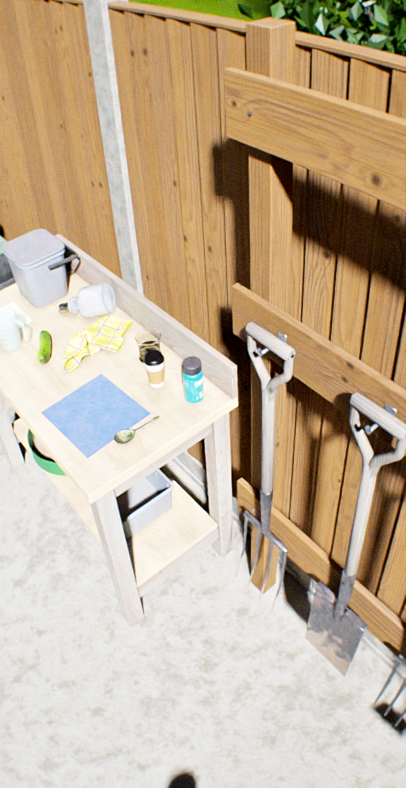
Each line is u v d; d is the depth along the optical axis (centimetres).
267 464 166.2
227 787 180.2
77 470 173.8
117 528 188.0
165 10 149.7
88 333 210.9
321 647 187.4
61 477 250.6
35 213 286.2
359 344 149.1
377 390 125.7
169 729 195.1
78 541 252.6
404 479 157.1
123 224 212.8
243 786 180.0
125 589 207.6
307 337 136.9
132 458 175.8
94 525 232.5
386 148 97.1
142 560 220.1
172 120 168.7
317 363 138.1
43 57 211.8
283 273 144.3
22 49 220.8
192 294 201.7
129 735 194.2
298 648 212.9
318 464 185.5
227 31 135.0
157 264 211.8
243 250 169.8
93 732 195.4
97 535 229.1
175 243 196.5
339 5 346.1
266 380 149.5
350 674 204.1
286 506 215.1
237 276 177.2
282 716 195.6
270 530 194.7
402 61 104.6
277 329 144.7
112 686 207.1
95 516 185.0
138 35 162.2
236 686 204.5
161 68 161.1
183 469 275.0
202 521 230.8
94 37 174.3
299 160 114.4
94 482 170.3
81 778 184.3
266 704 199.1
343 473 178.6
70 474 173.1
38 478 278.5
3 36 229.6
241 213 163.0
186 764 186.3
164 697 203.3
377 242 128.8
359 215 130.0
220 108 149.1
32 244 228.2
